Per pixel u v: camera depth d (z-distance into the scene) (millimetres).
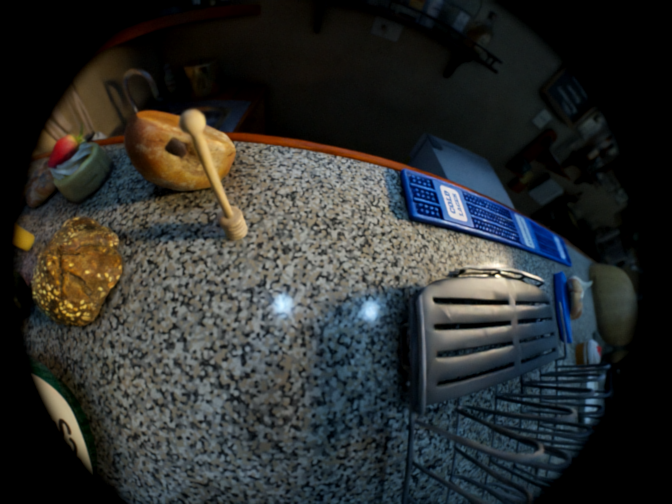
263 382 124
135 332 112
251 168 191
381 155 1167
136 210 145
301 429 116
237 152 196
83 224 109
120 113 442
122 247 130
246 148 201
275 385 125
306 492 96
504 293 165
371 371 142
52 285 70
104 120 382
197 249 148
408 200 212
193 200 163
